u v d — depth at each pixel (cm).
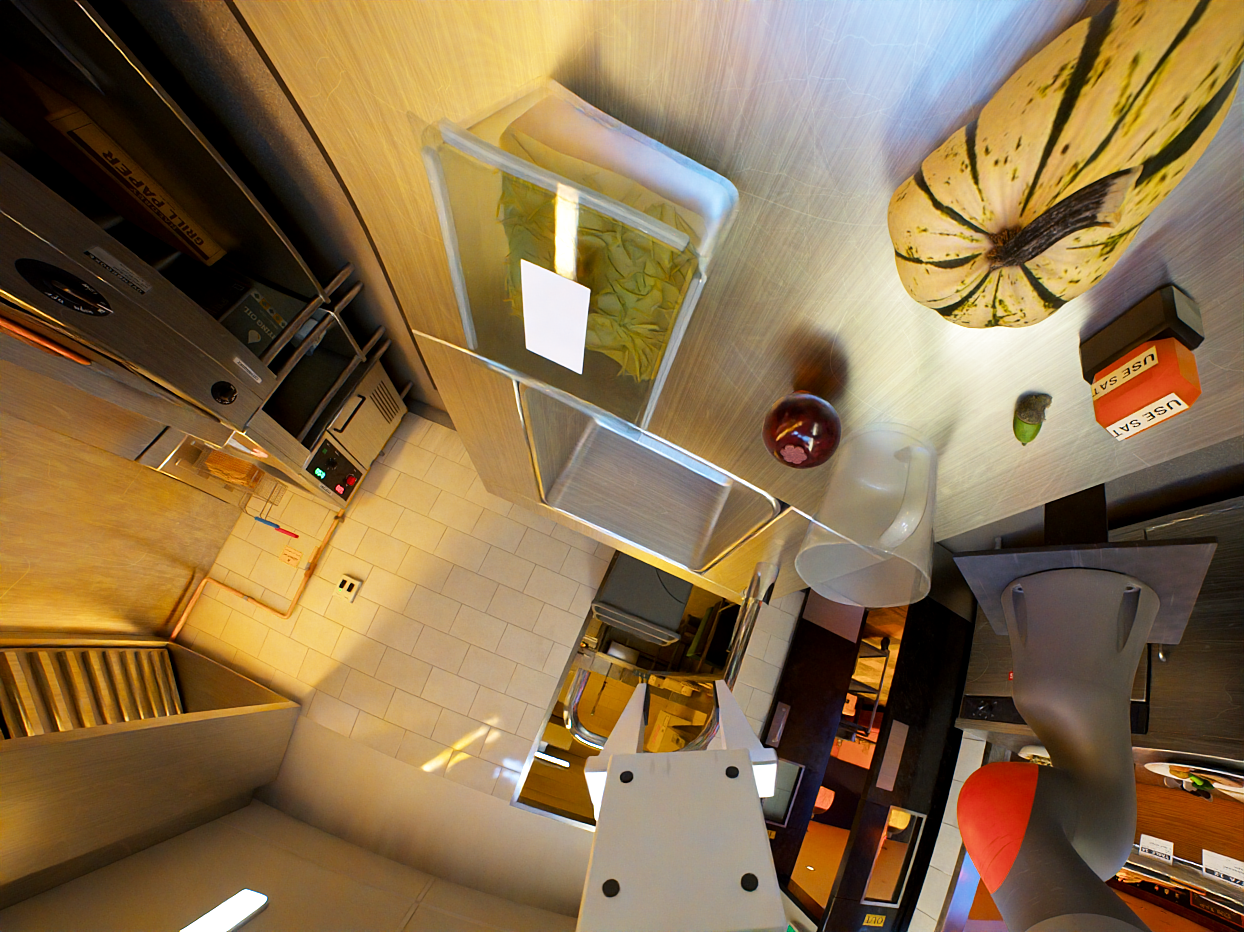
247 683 167.5
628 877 12.4
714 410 39.1
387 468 213.7
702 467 90.6
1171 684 79.9
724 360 32.6
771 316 26.9
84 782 86.8
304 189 97.3
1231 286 14.1
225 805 143.6
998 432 28.2
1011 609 56.7
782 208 19.1
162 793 105.6
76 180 99.7
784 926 10.8
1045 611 49.6
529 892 208.4
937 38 11.4
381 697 199.2
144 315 77.5
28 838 83.3
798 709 264.7
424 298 33.7
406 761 199.0
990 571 56.7
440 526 220.3
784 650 277.7
